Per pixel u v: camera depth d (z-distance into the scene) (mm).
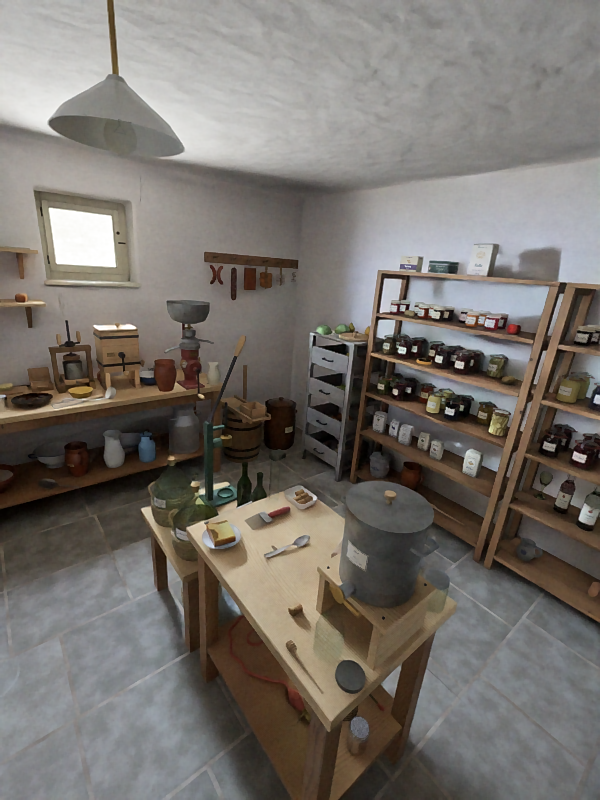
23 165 2328
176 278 3118
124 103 640
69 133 739
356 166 2446
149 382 2832
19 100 1767
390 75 1295
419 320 2502
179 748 1413
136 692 1583
